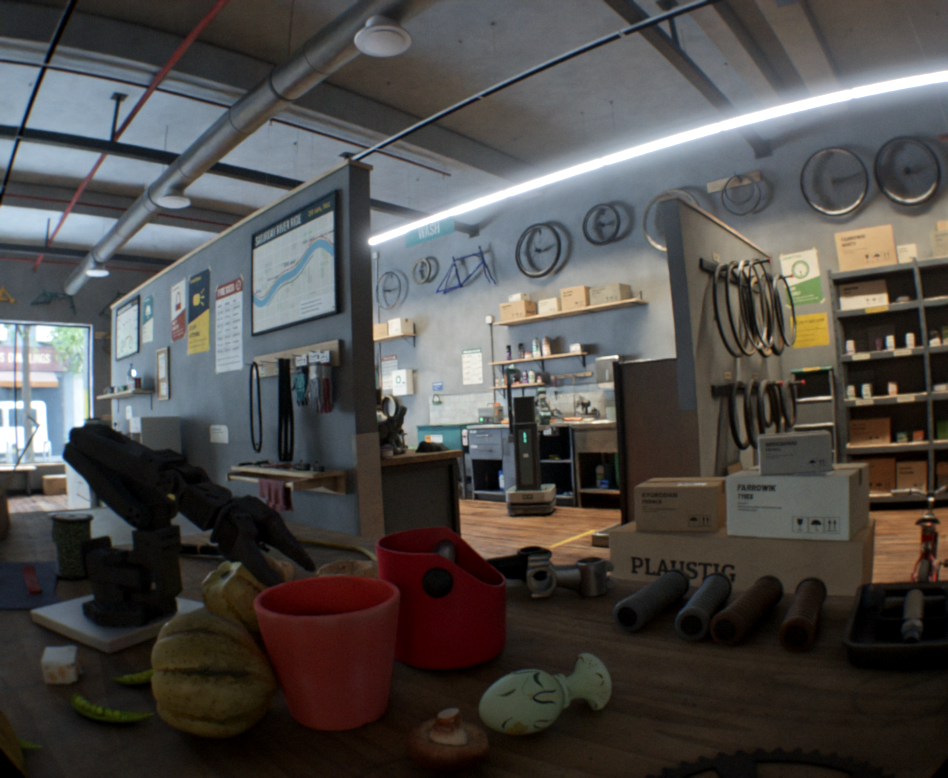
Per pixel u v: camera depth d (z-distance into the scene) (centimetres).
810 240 517.3
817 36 379.9
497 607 50.9
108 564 57.0
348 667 38.1
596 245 667.1
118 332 579.2
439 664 48.1
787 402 531.8
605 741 35.3
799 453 176.1
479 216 799.9
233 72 424.9
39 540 96.9
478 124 600.8
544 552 76.9
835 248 500.9
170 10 355.4
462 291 817.6
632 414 424.3
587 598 67.2
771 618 53.2
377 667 39.7
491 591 50.2
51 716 33.2
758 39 433.7
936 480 410.0
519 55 472.4
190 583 76.7
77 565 73.8
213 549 92.1
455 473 346.9
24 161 530.8
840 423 496.4
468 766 32.0
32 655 44.0
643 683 43.6
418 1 276.0
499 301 773.6
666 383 407.2
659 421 410.0
